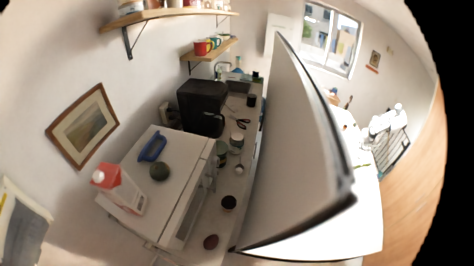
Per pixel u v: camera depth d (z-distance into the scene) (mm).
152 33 586
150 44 605
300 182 185
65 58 264
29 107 192
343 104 1782
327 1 888
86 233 424
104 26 318
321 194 117
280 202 249
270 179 413
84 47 313
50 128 269
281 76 586
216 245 513
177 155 577
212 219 632
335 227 605
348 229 560
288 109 372
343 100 1741
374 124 733
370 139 693
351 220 595
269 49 1679
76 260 329
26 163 197
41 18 111
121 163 555
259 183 623
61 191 329
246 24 1651
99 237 498
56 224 284
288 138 319
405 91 757
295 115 291
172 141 630
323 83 1758
